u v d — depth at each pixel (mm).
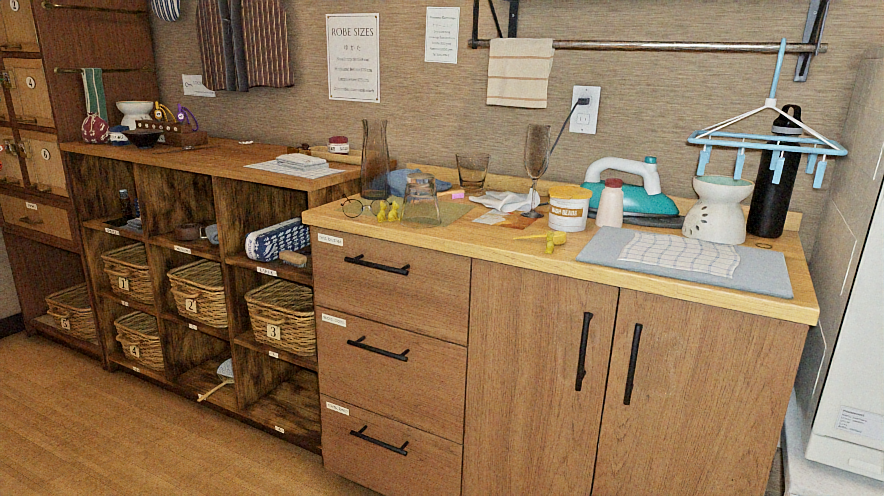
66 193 1973
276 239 1649
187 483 1635
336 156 1678
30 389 2061
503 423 1250
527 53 1230
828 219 1156
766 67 1241
